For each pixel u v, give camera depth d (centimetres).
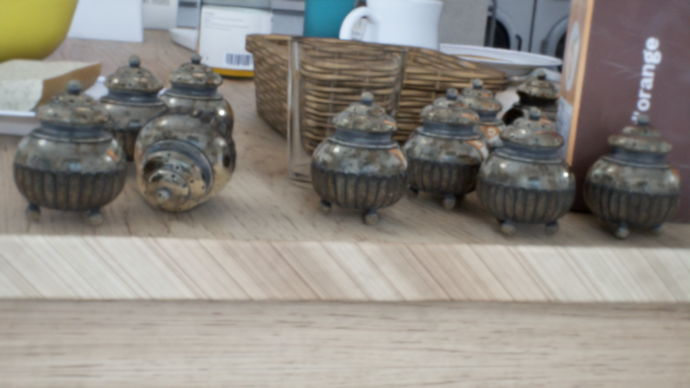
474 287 55.8
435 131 62.5
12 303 53.8
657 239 60.5
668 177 58.8
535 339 62.0
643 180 58.4
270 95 83.8
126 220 53.7
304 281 53.3
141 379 56.3
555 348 62.5
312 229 55.4
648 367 64.4
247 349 57.5
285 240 52.9
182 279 51.7
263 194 62.1
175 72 68.3
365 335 59.2
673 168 59.7
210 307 56.5
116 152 51.7
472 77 76.0
